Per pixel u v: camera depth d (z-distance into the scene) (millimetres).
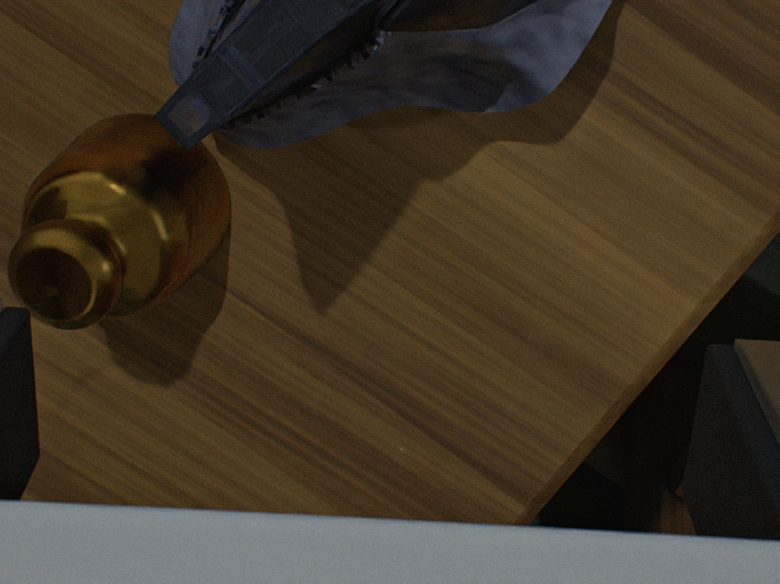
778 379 90
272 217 327
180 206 301
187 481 364
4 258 347
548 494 348
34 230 281
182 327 345
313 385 344
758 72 291
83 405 361
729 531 88
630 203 308
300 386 345
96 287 281
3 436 91
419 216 320
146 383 354
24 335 95
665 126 299
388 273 327
